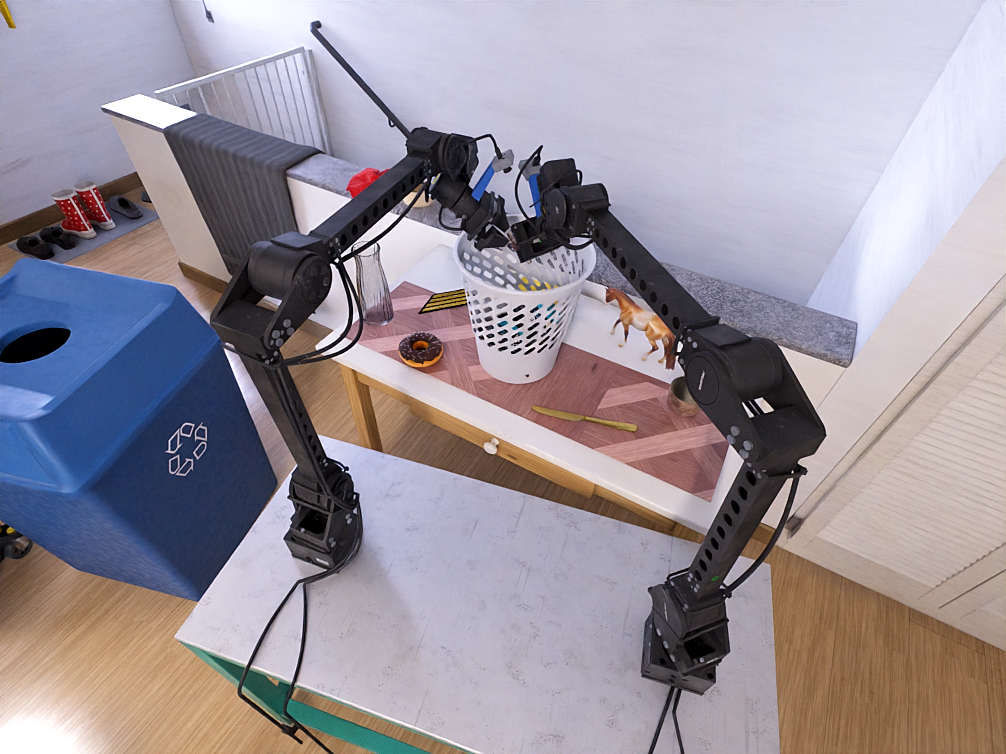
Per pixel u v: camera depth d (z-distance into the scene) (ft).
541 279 4.075
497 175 8.818
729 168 6.988
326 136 10.058
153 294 4.053
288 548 3.183
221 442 4.850
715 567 2.187
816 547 5.422
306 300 2.080
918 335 3.709
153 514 4.198
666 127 7.053
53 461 3.327
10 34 8.319
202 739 4.428
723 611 2.478
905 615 5.346
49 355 3.682
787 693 4.819
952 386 3.749
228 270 7.835
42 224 9.545
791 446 1.671
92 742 4.396
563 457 3.560
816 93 6.052
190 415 4.368
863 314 4.332
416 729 2.585
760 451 1.664
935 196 3.815
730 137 6.754
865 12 5.451
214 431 4.717
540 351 3.968
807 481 5.020
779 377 1.811
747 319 4.339
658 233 8.052
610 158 7.689
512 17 7.146
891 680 4.931
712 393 1.813
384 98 8.971
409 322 4.448
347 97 9.343
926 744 4.599
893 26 5.417
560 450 3.599
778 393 1.862
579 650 2.847
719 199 7.298
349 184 5.668
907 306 3.626
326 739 4.453
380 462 3.630
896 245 4.261
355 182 5.704
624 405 3.890
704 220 7.582
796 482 1.807
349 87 9.187
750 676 2.794
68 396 3.362
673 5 6.191
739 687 2.756
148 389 3.889
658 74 6.709
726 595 2.433
